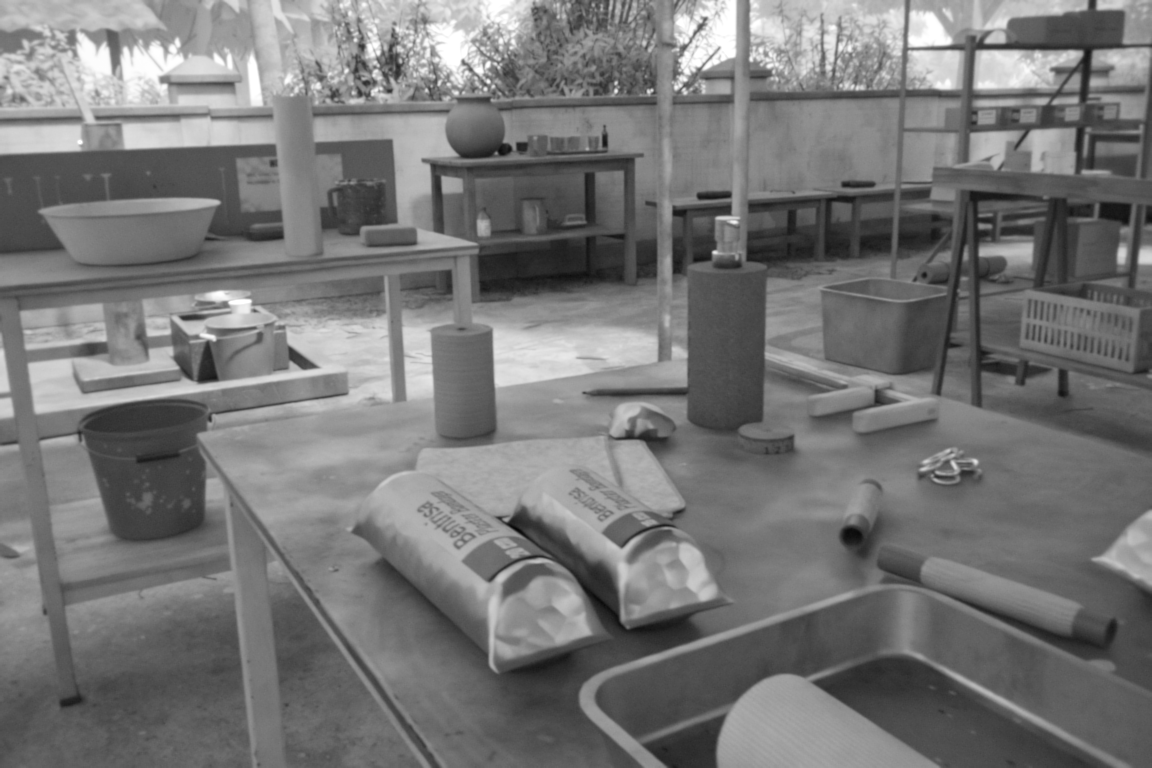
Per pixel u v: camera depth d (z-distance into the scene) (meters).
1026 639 0.567
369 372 4.580
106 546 2.211
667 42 2.947
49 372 4.534
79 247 2.051
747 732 0.470
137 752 1.935
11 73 6.581
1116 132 8.623
